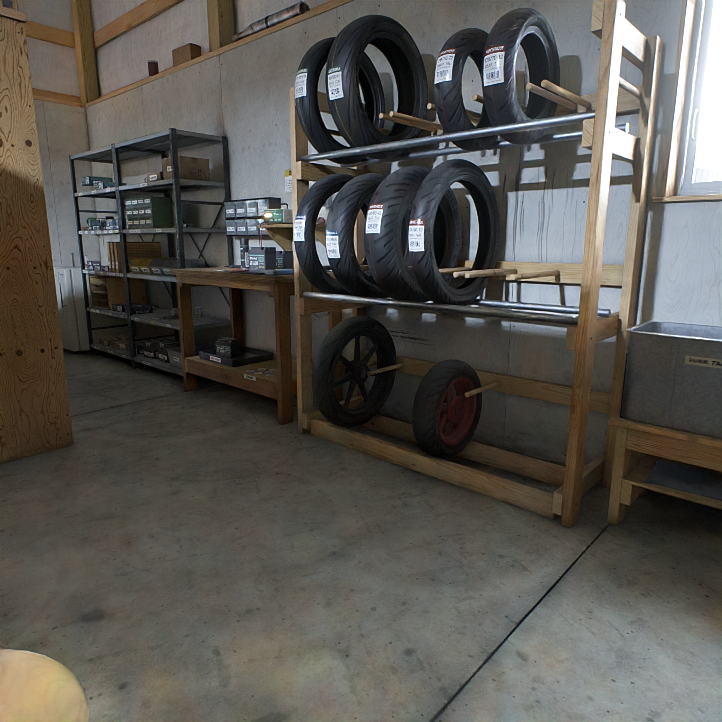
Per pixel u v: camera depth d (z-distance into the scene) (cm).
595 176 184.0
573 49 234.0
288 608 164.4
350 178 284.2
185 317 390.9
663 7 209.8
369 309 337.1
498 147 240.7
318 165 288.0
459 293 246.2
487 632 154.3
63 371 285.4
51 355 280.0
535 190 254.8
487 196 252.6
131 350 468.2
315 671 140.3
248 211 385.8
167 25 467.1
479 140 228.4
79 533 206.5
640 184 216.6
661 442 196.1
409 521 215.4
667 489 198.5
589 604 166.2
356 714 127.5
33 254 267.4
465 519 217.0
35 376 275.8
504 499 231.0
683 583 176.4
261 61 368.2
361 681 137.1
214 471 262.2
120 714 127.5
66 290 514.5
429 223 220.2
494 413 288.5
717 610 163.5
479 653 146.4
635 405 202.0
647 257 227.2
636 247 222.4
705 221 211.4
